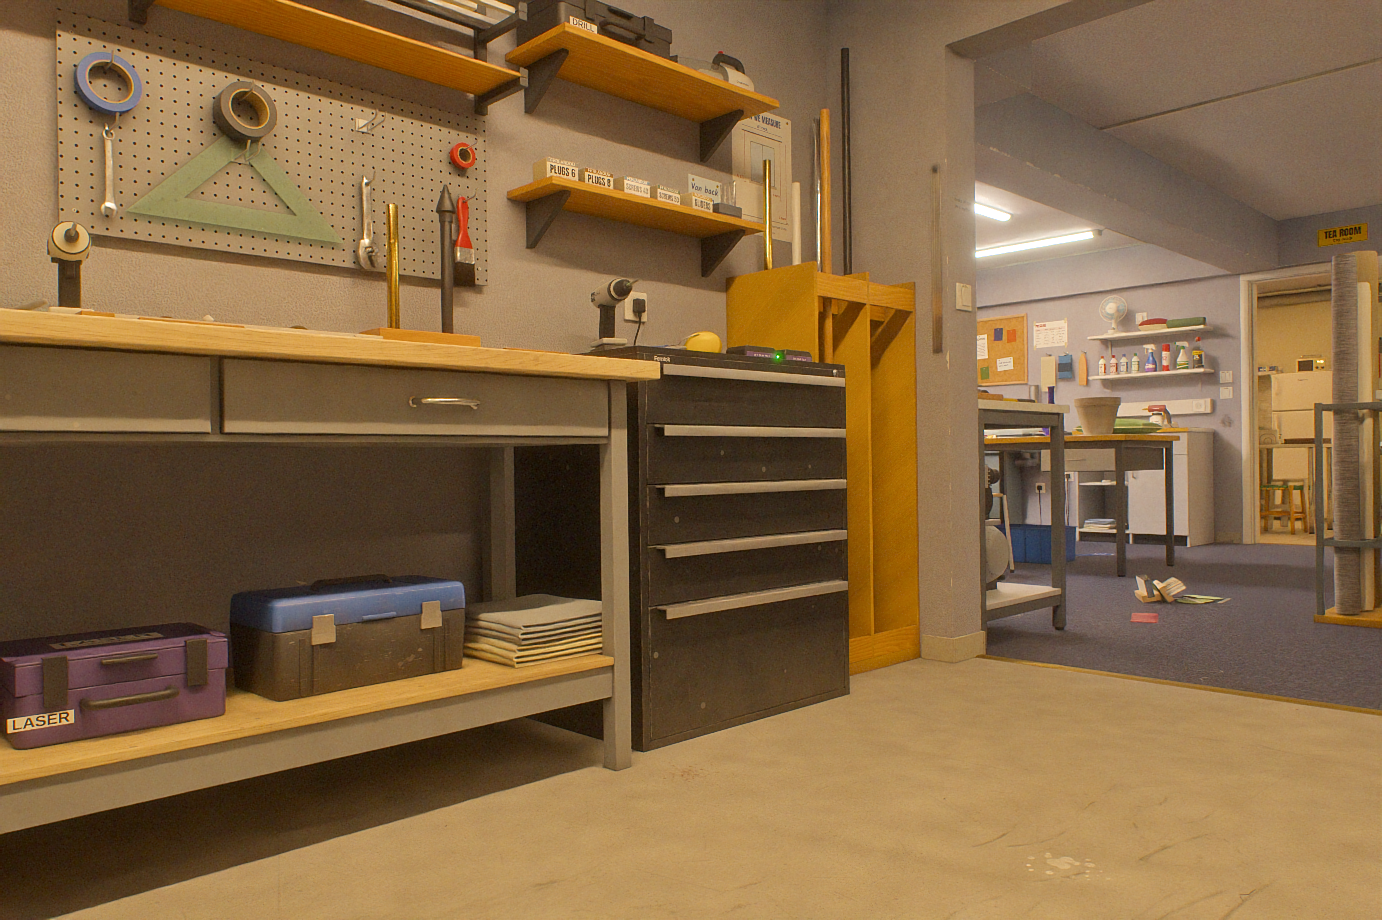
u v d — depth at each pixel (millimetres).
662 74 2735
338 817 1893
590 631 2179
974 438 3358
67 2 1935
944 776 2088
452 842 1760
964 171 3326
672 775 2119
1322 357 9900
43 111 1905
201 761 1571
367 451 2358
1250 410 7391
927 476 3310
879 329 3415
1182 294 7722
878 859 1660
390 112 2379
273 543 2203
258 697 1818
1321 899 1488
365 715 1762
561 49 2555
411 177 2416
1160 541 7406
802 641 2685
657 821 1849
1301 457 9730
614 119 2895
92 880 1618
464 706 1901
